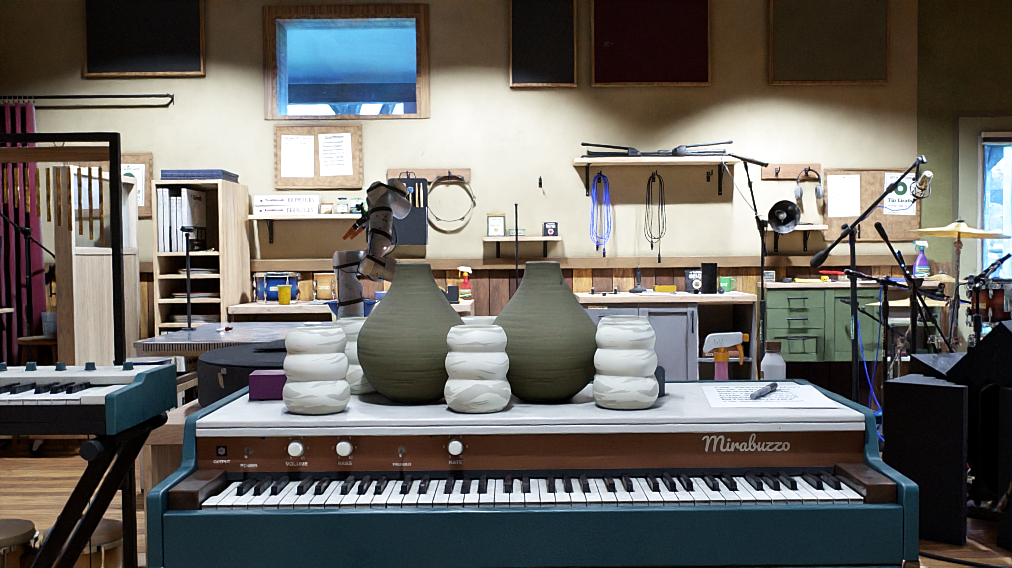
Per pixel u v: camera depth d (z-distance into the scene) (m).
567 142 6.752
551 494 1.558
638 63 6.676
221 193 6.091
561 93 6.738
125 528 2.322
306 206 6.641
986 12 6.717
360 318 2.009
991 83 6.736
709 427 1.648
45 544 1.707
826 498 1.517
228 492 1.590
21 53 6.723
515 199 6.767
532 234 6.776
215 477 1.604
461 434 1.648
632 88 6.738
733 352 6.292
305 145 6.733
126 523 2.322
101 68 6.672
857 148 6.756
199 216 6.359
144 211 6.751
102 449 1.625
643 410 1.710
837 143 6.754
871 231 6.768
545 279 1.809
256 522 1.492
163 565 1.497
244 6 6.713
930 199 6.767
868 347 6.555
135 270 6.529
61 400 1.624
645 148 6.754
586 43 6.725
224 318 6.122
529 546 1.494
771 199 6.769
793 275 6.787
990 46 6.726
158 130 6.745
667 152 6.551
